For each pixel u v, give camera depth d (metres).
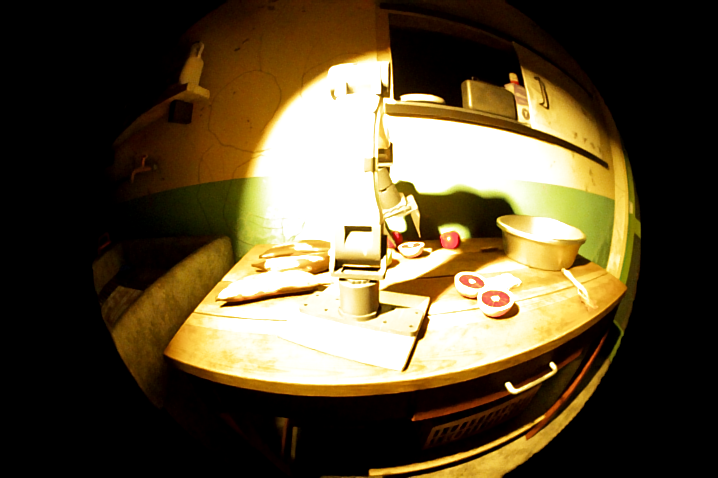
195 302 0.557
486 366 0.298
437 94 2.864
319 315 0.408
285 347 0.347
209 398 0.311
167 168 0.753
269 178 0.814
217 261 0.723
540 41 0.660
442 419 0.745
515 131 0.827
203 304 0.440
